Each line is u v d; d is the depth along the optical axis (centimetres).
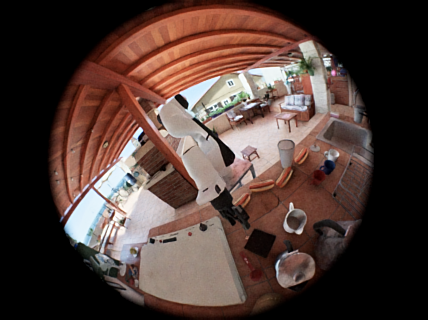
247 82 366.6
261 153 221.9
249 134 325.3
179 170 145.2
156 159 156.4
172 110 35.0
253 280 12.3
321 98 114.2
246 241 27.0
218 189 25.0
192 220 47.6
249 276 14.2
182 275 18.5
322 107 126.8
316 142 36.6
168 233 46.1
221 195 27.0
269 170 46.9
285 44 93.3
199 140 62.6
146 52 62.2
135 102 87.8
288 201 29.4
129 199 426.1
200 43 93.4
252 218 33.5
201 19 35.1
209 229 36.4
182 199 177.9
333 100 109.7
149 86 170.8
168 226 51.0
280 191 34.9
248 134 329.1
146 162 153.7
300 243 14.9
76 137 58.2
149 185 143.6
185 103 43.6
